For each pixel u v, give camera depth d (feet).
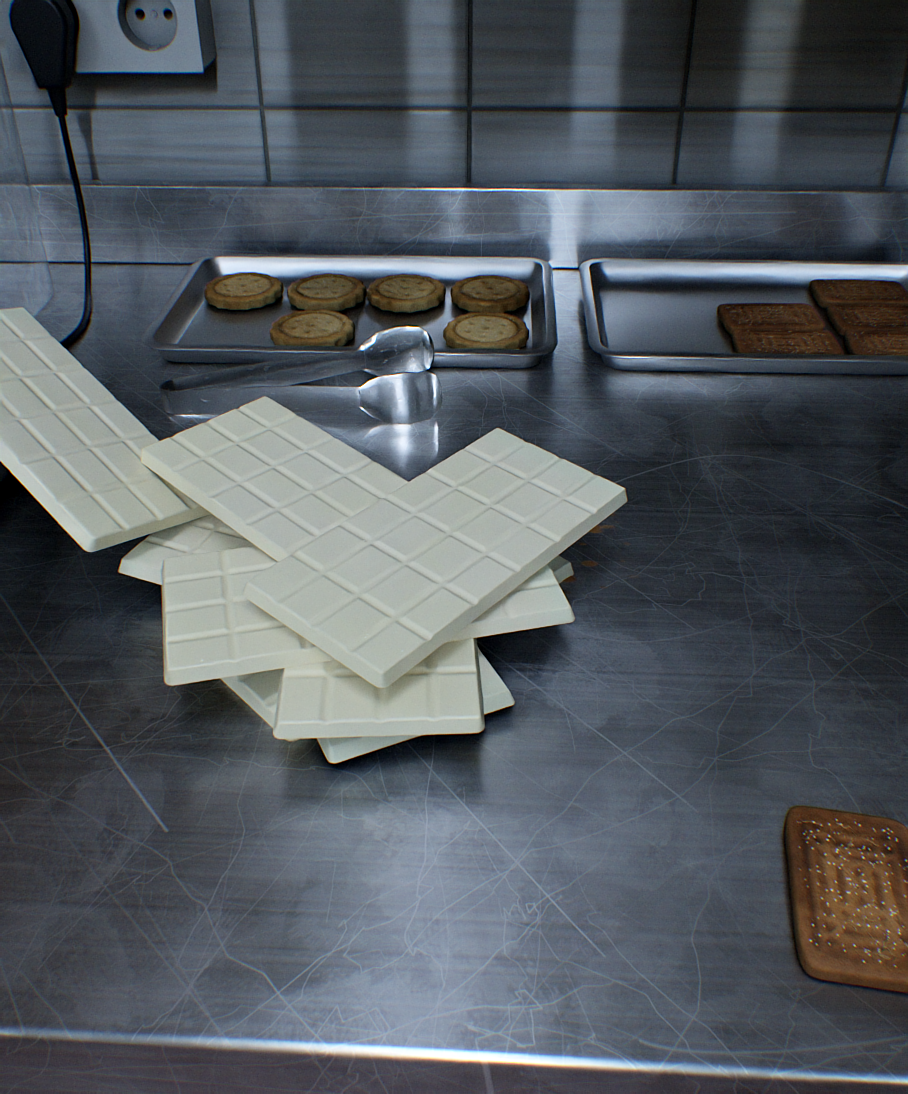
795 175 2.526
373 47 2.420
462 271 2.553
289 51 2.436
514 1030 1.013
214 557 1.468
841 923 1.080
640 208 2.533
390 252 2.632
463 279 2.488
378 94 2.476
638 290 2.500
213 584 1.418
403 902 1.131
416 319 2.375
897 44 2.351
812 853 1.150
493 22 2.377
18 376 1.642
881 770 1.277
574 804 1.238
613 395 2.077
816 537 1.676
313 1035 1.011
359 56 2.432
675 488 1.798
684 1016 1.023
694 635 1.484
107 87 2.507
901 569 1.605
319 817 1.226
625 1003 1.034
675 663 1.437
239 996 1.044
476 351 2.125
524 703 1.377
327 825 1.217
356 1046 1.002
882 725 1.338
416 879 1.155
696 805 1.235
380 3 2.368
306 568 1.362
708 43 2.374
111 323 2.386
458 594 1.337
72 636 1.496
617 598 1.554
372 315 2.396
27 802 1.249
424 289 2.438
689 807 1.233
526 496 1.507
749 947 1.083
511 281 2.479
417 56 2.425
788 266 2.504
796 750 1.304
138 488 1.564
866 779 1.265
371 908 1.125
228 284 2.482
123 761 1.301
